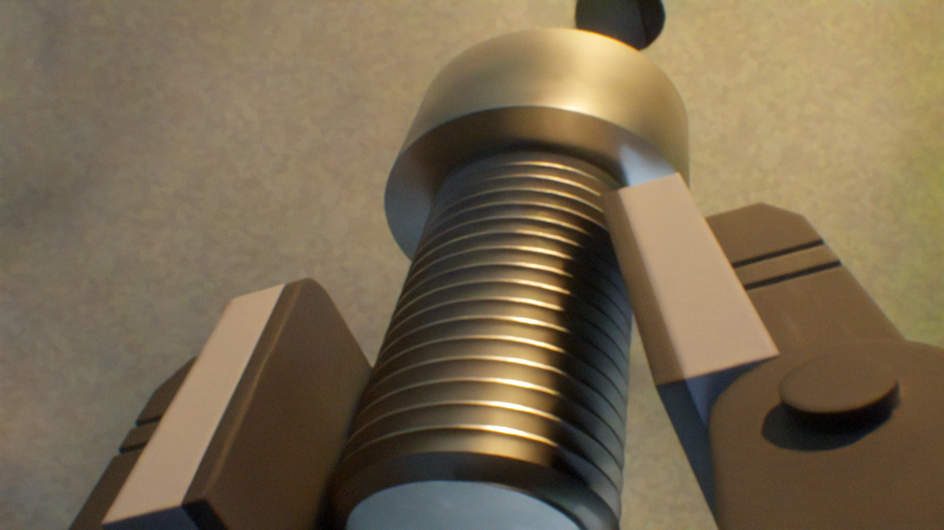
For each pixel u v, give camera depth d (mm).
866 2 238
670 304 64
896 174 240
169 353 221
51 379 218
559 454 69
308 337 87
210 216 221
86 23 217
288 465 73
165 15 219
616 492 72
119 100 218
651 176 101
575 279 84
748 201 236
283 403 76
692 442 58
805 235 76
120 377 220
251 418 70
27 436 218
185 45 219
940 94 241
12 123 216
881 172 240
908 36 239
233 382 75
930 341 242
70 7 216
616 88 103
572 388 75
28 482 218
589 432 74
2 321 217
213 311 222
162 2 219
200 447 67
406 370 76
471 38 227
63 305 218
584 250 88
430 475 67
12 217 216
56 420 219
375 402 75
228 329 85
